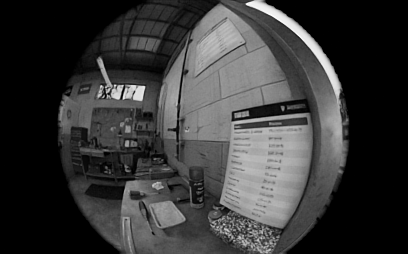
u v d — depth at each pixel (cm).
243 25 22.2
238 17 21.2
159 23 91.7
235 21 24.9
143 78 235.0
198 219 25.5
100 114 149.3
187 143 69.5
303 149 13.2
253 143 26.9
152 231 13.6
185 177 70.8
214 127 46.0
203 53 55.5
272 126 22.2
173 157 97.7
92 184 70.3
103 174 117.2
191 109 66.1
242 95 32.7
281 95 20.0
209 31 48.9
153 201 33.3
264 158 22.7
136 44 130.7
